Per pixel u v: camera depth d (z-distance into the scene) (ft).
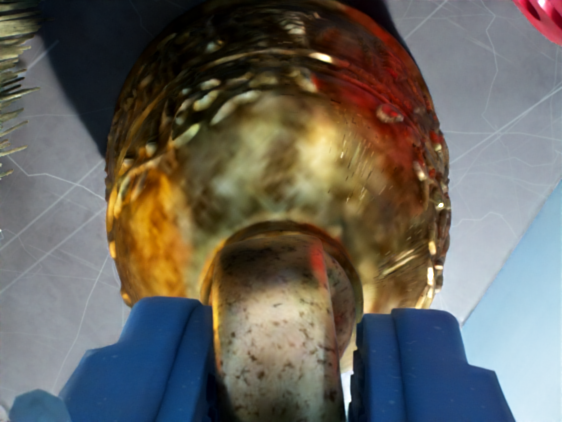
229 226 0.385
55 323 0.647
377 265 0.398
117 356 0.273
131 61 0.577
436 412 0.246
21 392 0.668
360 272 0.393
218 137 0.399
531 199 0.617
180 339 0.284
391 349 0.282
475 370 0.270
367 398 0.263
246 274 0.280
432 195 0.429
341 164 0.394
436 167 0.450
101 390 0.254
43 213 0.615
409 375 0.265
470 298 0.645
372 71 0.469
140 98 0.484
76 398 0.251
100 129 0.593
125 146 0.471
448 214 0.440
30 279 0.633
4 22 0.494
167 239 0.401
